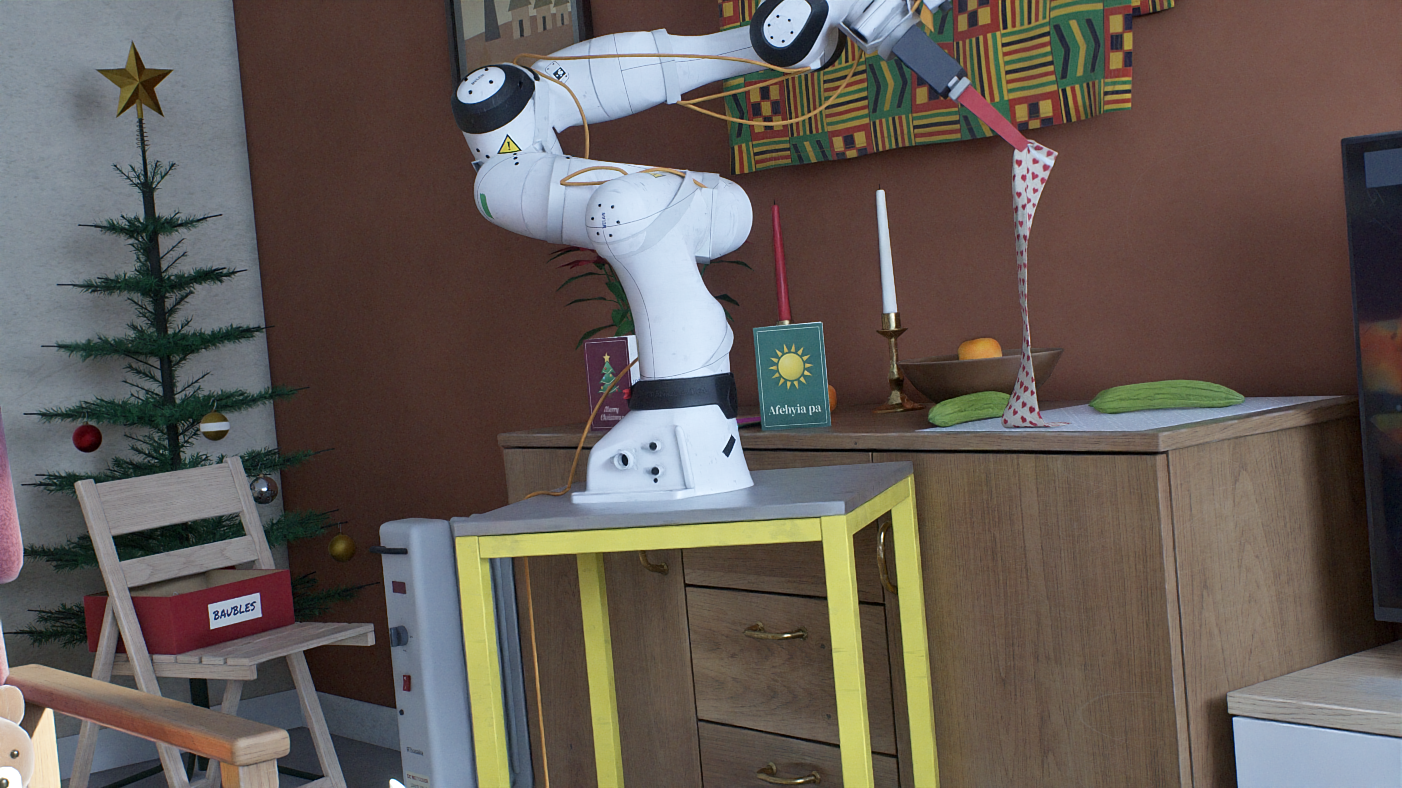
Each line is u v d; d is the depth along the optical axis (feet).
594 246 7.701
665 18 11.882
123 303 15.830
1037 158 8.232
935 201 10.256
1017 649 8.086
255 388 16.512
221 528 15.232
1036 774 8.074
